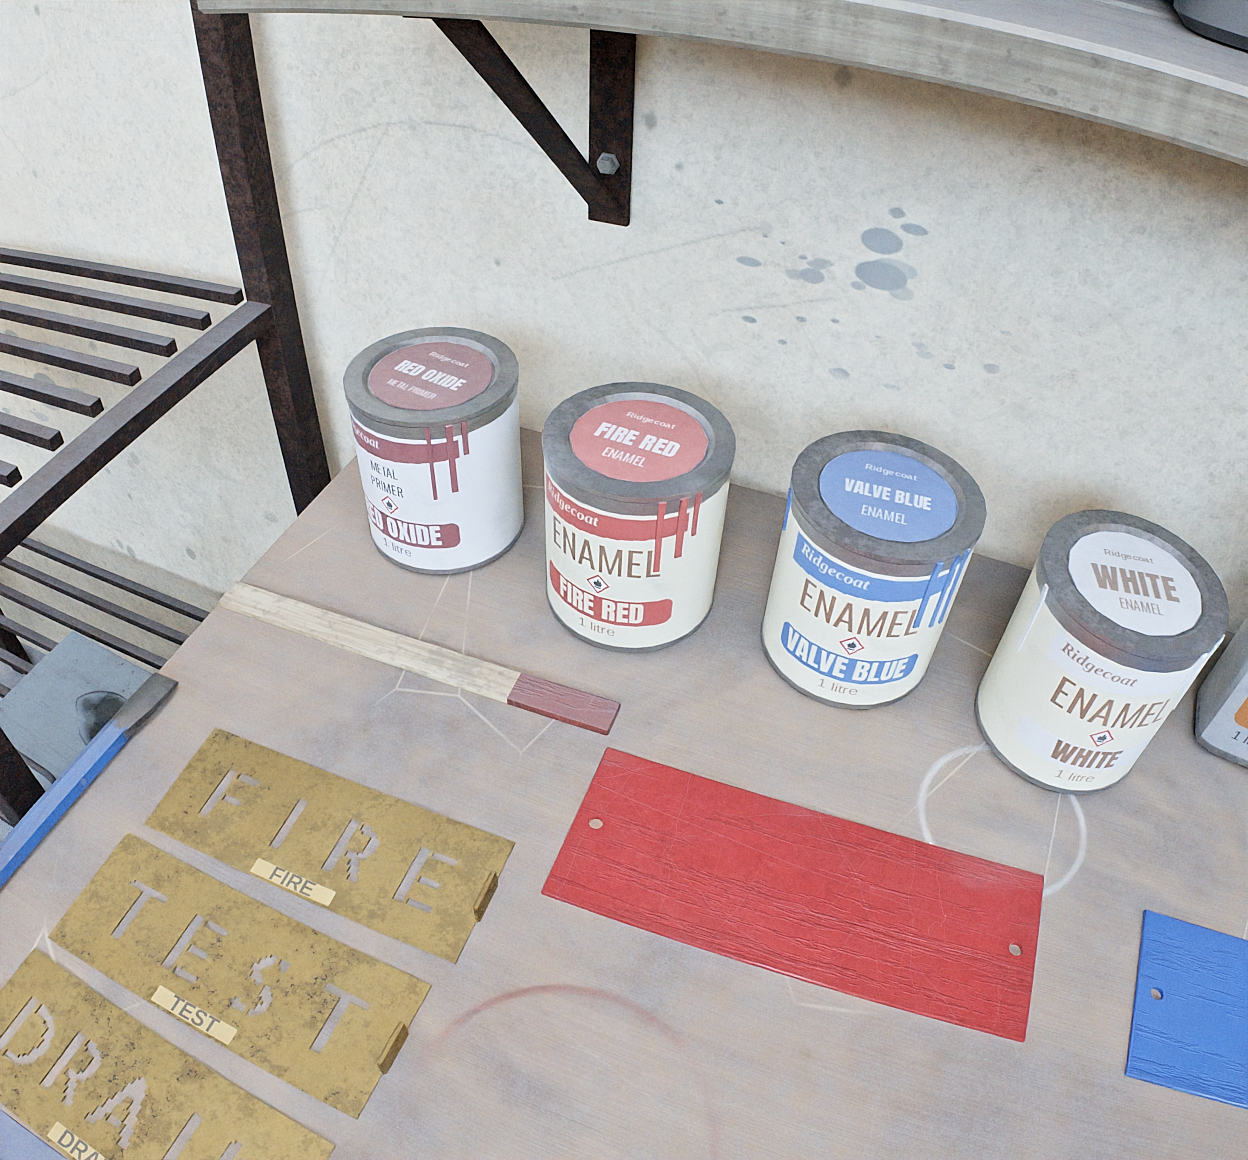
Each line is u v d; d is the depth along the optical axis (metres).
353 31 0.619
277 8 0.374
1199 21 0.298
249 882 0.488
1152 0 0.357
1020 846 0.502
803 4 0.298
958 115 0.505
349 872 0.495
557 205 0.657
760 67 0.535
